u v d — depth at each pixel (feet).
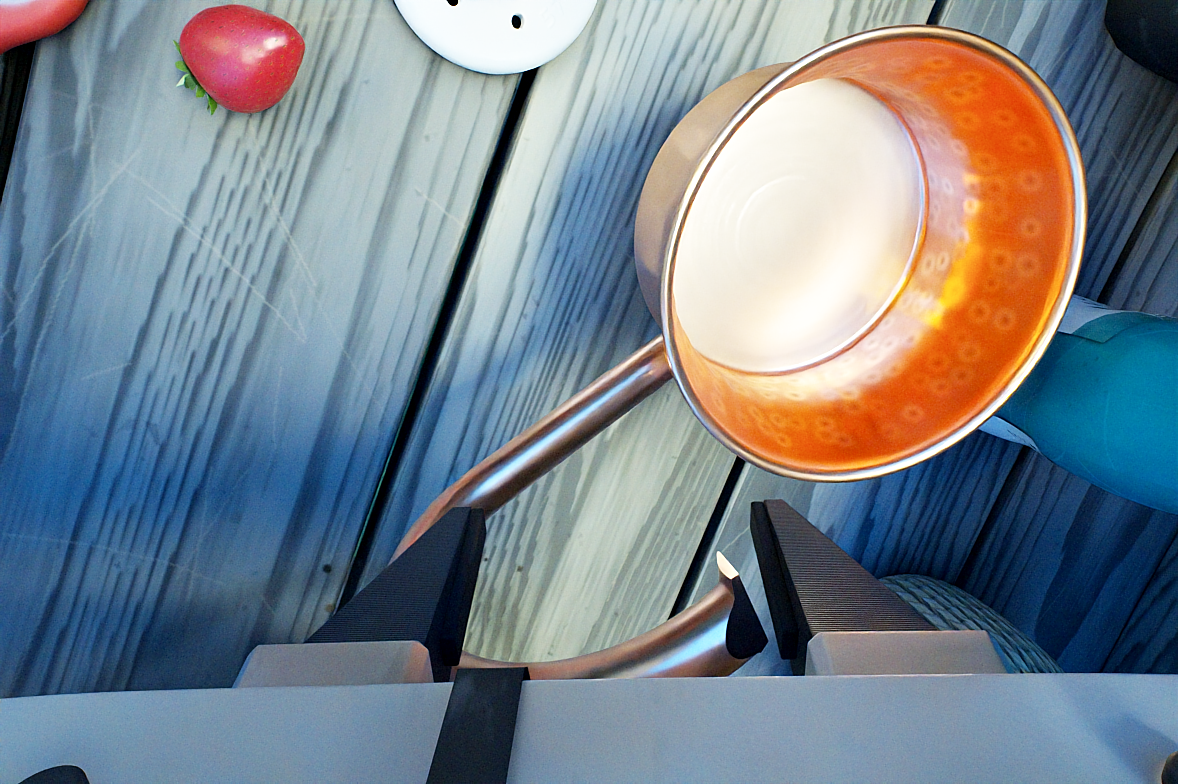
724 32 0.809
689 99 0.818
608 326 0.863
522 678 0.253
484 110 0.769
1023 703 0.243
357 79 0.733
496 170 0.823
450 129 0.766
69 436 0.753
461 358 0.830
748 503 0.974
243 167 0.729
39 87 0.674
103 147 0.697
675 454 0.929
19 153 0.683
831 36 0.839
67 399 0.744
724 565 0.387
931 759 0.228
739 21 0.810
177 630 0.832
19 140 0.682
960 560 1.088
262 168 0.733
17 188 0.690
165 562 0.809
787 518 0.415
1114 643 1.212
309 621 0.867
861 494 1.014
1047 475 1.086
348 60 0.727
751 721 0.240
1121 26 0.898
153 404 0.765
